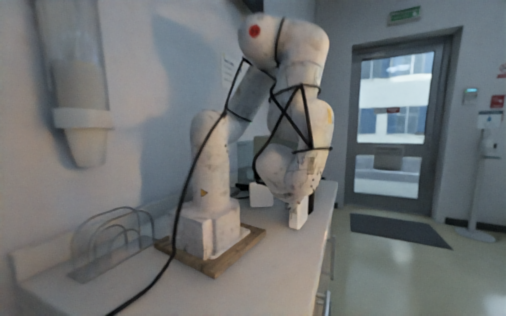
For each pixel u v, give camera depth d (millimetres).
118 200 514
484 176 2342
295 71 341
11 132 349
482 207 2383
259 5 1027
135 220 537
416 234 2276
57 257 397
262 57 371
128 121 526
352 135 3079
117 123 501
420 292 1474
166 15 614
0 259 347
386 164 2936
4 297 354
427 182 2753
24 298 345
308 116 320
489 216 2369
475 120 2313
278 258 410
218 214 407
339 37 2764
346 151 3123
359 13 2637
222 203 433
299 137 341
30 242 377
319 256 416
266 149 391
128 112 524
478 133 2317
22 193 364
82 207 445
